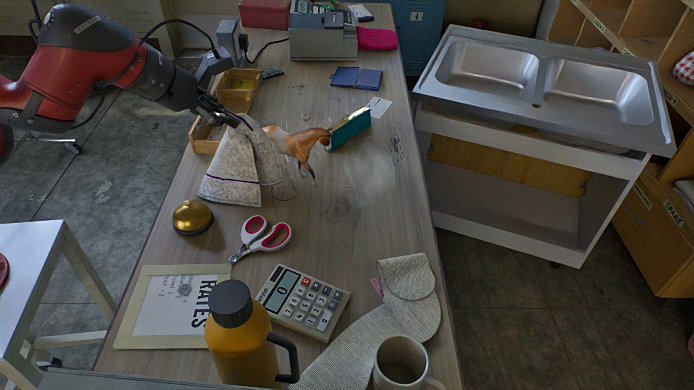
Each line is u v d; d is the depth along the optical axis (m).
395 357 0.715
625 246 2.111
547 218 2.092
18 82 0.636
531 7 3.113
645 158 1.486
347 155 1.126
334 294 0.803
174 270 0.857
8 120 0.633
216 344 0.529
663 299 1.860
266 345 0.559
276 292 0.801
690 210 1.703
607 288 1.949
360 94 1.337
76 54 0.629
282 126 1.211
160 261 0.875
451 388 0.707
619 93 1.702
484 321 1.820
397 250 0.907
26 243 1.105
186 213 0.909
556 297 1.910
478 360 1.699
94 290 1.333
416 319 0.780
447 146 2.292
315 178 1.018
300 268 0.870
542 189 2.237
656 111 1.459
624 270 2.022
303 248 0.906
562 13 2.714
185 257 0.884
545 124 1.393
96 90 3.038
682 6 2.012
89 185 2.357
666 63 1.836
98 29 0.636
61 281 1.920
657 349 1.746
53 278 1.930
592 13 2.309
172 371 0.718
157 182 2.384
